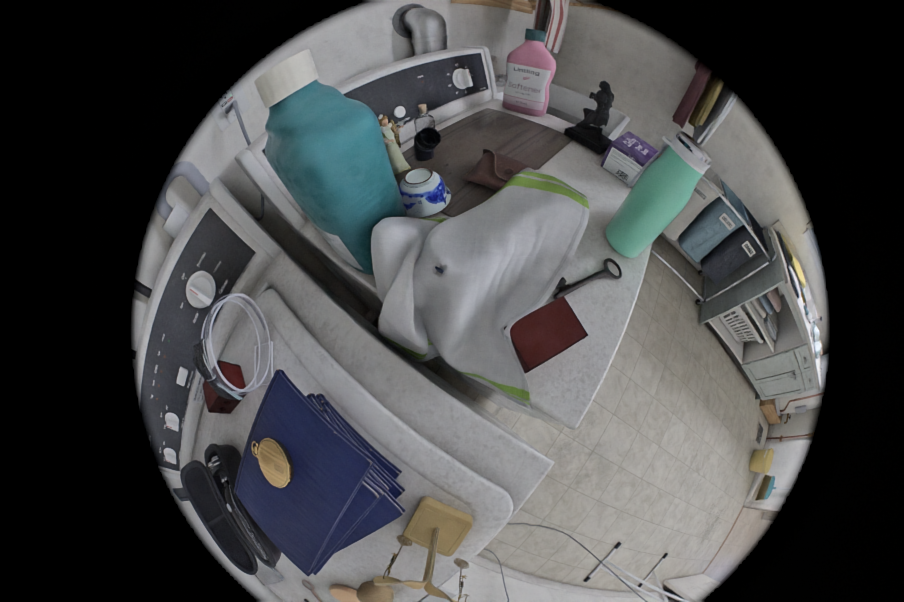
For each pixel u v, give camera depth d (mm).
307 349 250
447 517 190
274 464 131
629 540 878
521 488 235
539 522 953
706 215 850
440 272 203
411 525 185
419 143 319
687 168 142
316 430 157
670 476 996
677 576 664
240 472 130
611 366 1191
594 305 298
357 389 242
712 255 998
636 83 604
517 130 411
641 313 1284
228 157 182
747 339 1008
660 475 1004
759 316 802
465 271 197
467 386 1148
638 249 291
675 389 1155
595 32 389
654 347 1227
